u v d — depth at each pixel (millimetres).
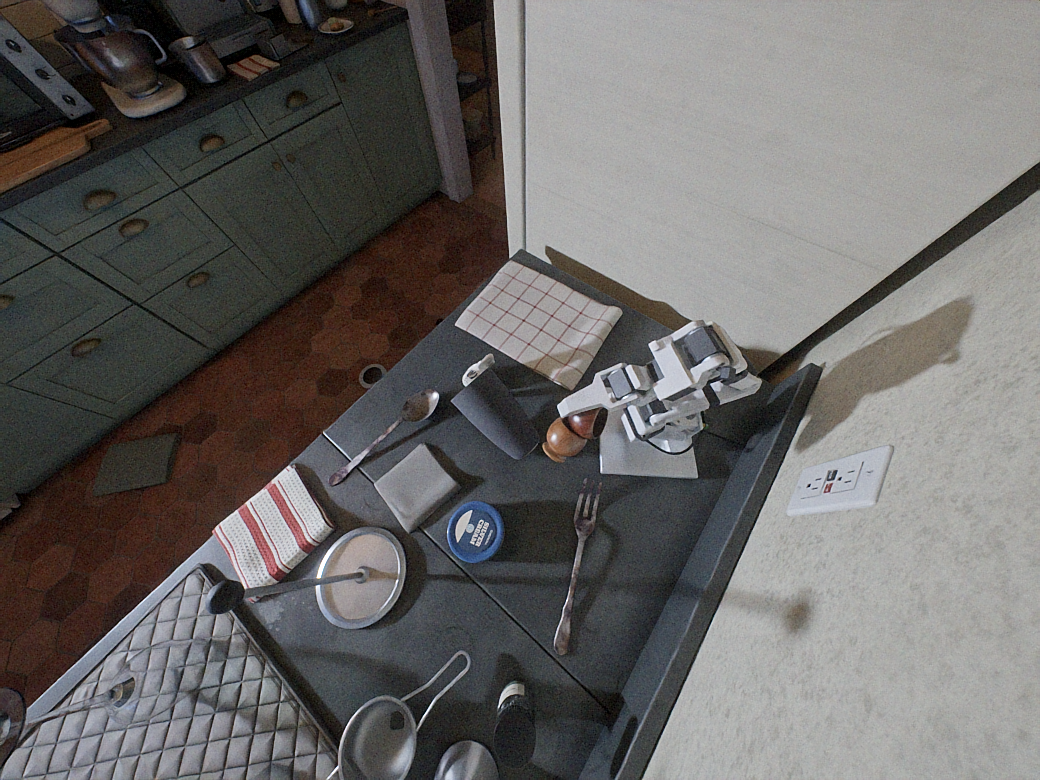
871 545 278
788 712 254
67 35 1040
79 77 1310
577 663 458
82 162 1057
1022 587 182
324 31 1398
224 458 1543
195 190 1324
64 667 1210
